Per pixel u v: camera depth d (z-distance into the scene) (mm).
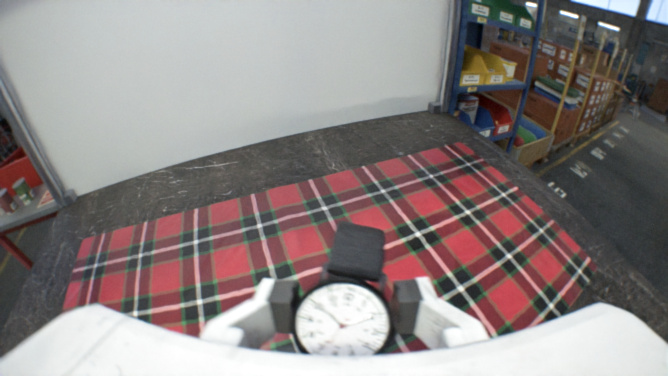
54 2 304
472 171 669
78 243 460
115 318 58
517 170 671
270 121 783
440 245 483
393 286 102
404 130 850
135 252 462
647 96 6562
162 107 618
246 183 649
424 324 85
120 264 431
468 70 1241
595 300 318
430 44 816
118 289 383
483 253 458
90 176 606
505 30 12872
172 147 697
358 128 861
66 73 417
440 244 485
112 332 52
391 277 435
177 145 700
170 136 675
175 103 630
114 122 568
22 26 285
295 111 795
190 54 572
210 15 534
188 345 56
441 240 493
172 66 568
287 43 661
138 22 456
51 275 369
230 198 605
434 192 606
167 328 341
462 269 436
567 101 1907
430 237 501
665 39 5072
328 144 785
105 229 508
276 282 102
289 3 593
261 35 621
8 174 633
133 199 602
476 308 370
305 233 519
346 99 836
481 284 405
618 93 2608
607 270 361
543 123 2171
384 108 910
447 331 68
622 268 352
